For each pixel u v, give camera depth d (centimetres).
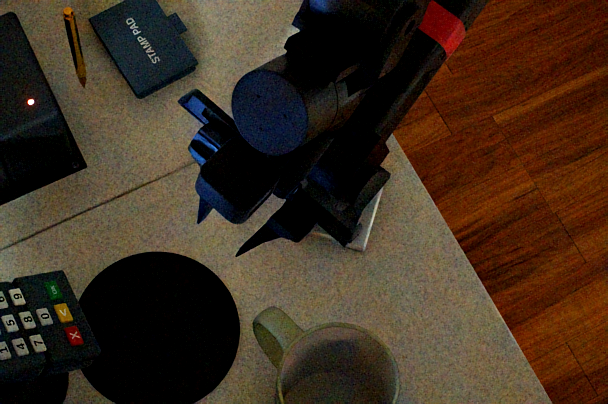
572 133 210.0
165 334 115.0
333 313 116.8
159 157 122.6
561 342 195.0
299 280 118.0
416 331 116.4
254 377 114.0
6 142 113.4
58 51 127.0
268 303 117.0
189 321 115.6
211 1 130.1
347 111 93.4
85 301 116.0
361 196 109.0
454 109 210.9
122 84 125.7
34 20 128.4
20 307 104.1
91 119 124.0
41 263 117.7
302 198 101.6
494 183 205.7
